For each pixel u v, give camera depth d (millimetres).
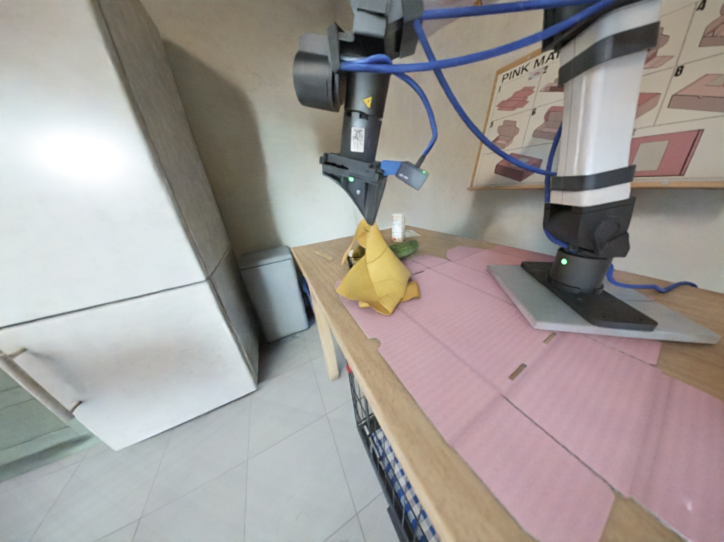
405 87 776
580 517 99
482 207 616
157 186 535
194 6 830
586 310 232
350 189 303
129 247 544
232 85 982
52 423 607
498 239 594
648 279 324
